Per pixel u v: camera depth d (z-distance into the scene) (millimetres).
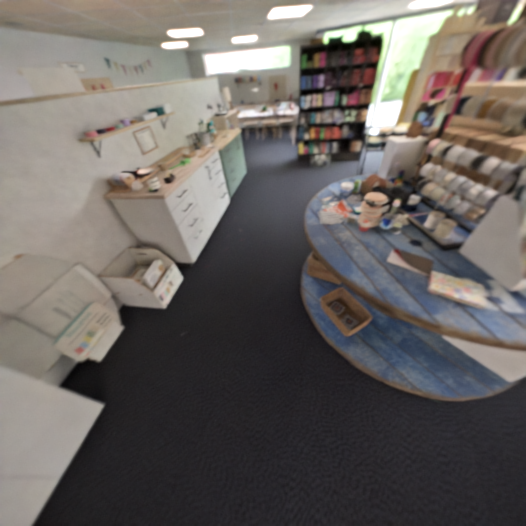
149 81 5359
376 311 1722
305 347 1597
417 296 979
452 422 1213
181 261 2281
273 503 1033
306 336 1661
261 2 2701
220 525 994
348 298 1735
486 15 2598
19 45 2930
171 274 2030
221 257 2451
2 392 860
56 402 1056
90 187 1676
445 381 1320
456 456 1110
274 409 1319
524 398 1273
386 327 1613
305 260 2315
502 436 1155
